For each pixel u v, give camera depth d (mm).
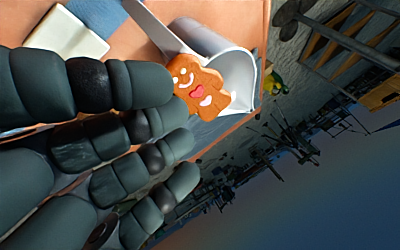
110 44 215
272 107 2987
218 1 248
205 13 252
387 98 1427
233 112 293
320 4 1238
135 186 52
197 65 149
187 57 140
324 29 1005
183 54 140
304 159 2560
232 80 271
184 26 215
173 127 53
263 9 306
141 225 52
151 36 156
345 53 2798
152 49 252
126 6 169
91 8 174
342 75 4500
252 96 277
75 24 170
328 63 2705
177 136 63
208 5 244
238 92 282
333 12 1438
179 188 61
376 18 2227
